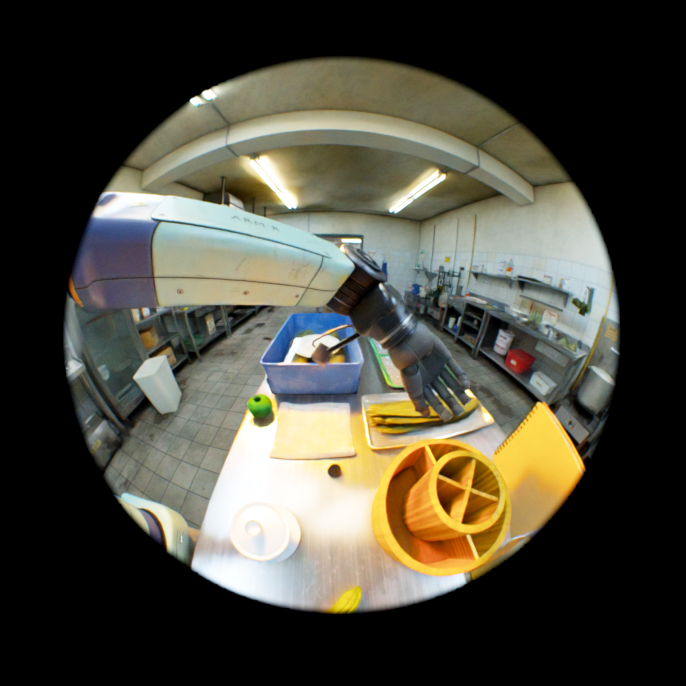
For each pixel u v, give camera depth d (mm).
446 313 3097
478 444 315
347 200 3337
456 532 86
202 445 901
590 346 613
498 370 1870
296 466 301
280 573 93
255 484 246
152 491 405
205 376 1675
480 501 116
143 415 915
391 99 549
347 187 2621
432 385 229
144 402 1056
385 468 301
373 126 841
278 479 267
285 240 103
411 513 157
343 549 147
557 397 912
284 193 2638
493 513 86
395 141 964
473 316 2253
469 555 66
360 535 171
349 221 4413
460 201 2350
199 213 62
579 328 770
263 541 115
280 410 442
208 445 918
